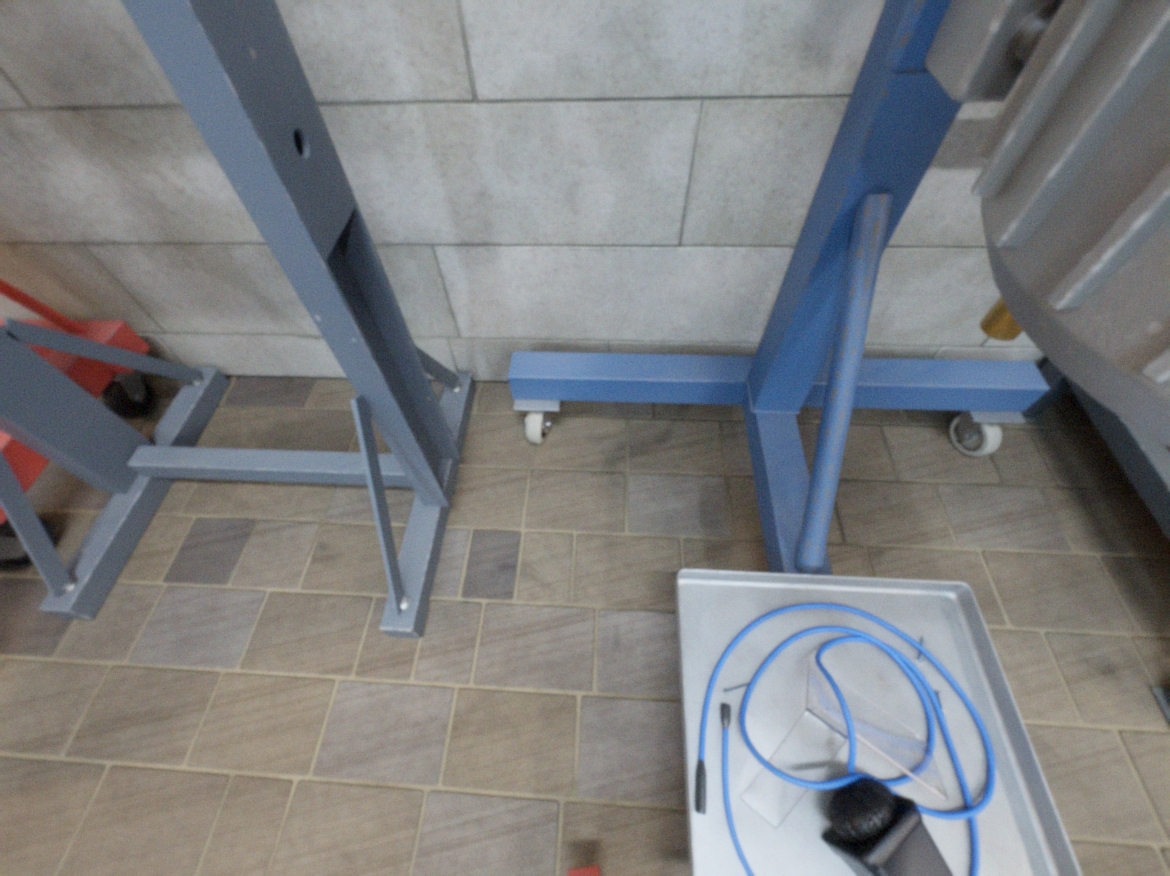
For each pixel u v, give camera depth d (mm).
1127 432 747
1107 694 696
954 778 509
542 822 640
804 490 702
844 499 877
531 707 715
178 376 979
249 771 684
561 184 706
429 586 800
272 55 378
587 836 631
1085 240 154
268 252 832
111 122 677
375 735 703
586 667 741
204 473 862
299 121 412
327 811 656
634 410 1004
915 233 733
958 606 601
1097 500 857
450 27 567
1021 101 192
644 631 766
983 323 246
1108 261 144
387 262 834
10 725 727
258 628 792
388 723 710
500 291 867
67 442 781
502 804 652
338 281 547
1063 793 637
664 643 755
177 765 692
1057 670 717
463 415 961
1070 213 158
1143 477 723
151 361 920
